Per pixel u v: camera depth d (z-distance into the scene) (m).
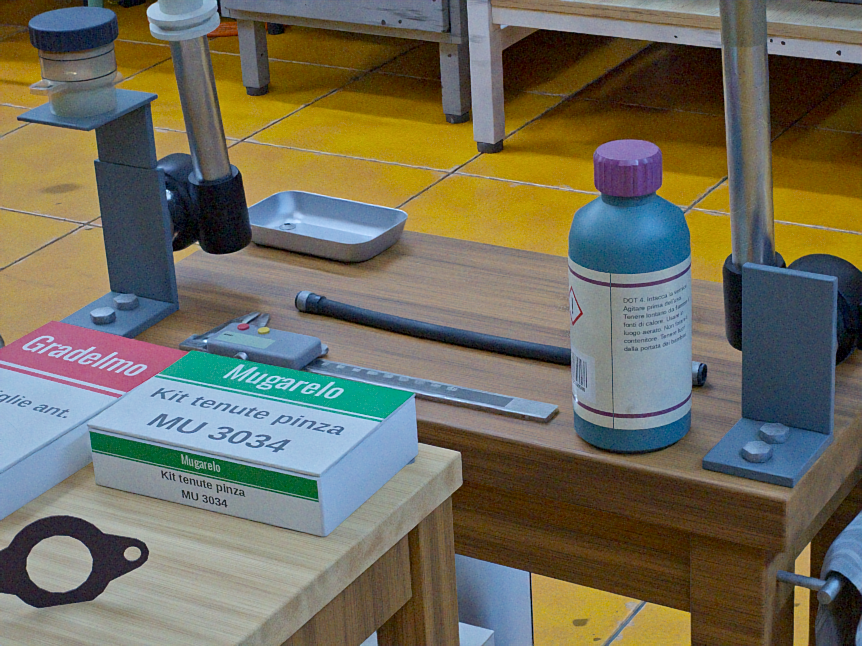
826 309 1.018
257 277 1.287
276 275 1.288
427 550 0.972
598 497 1.058
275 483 0.911
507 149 2.789
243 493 0.922
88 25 1.141
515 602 1.590
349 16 2.883
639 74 3.056
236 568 0.890
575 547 1.103
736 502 1.016
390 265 1.293
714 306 1.210
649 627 1.709
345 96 3.036
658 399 1.035
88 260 2.508
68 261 2.509
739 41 1.001
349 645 0.935
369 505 0.934
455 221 2.560
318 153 2.816
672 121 2.856
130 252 1.243
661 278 1.009
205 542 0.912
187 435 0.936
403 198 2.642
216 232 1.239
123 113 1.167
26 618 0.863
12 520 0.939
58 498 0.956
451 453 0.975
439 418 1.098
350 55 3.222
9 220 2.646
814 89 2.949
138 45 3.334
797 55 2.504
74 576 0.891
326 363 1.160
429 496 0.956
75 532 0.858
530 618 1.617
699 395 1.106
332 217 1.357
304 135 2.887
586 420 1.051
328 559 0.893
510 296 1.239
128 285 1.254
